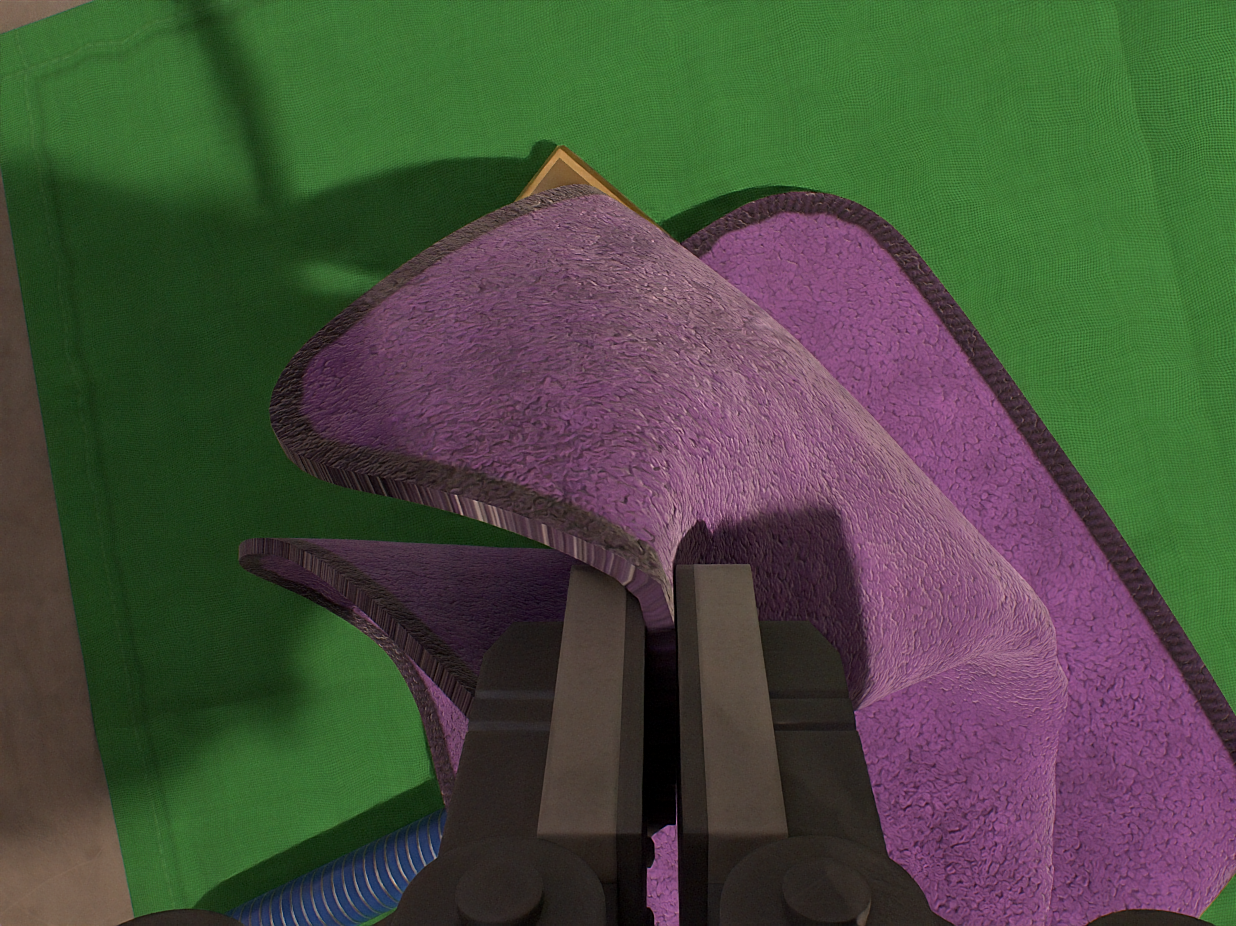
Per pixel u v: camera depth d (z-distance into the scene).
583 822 0.078
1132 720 0.189
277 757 0.231
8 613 0.248
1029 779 0.186
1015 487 0.194
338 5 0.229
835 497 0.144
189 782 0.236
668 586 0.102
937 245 0.201
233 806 0.233
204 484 0.235
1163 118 0.192
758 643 0.097
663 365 0.130
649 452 0.114
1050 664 0.175
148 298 0.239
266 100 0.232
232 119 0.234
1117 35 0.194
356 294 0.227
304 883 0.218
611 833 0.077
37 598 0.246
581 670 0.093
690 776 0.082
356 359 0.135
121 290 0.240
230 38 0.234
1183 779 0.186
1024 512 0.194
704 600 0.103
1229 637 0.189
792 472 0.139
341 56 0.228
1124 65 0.194
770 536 0.131
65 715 0.244
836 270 0.196
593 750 0.085
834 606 0.137
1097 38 0.195
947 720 0.189
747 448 0.131
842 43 0.205
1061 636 0.193
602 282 0.149
